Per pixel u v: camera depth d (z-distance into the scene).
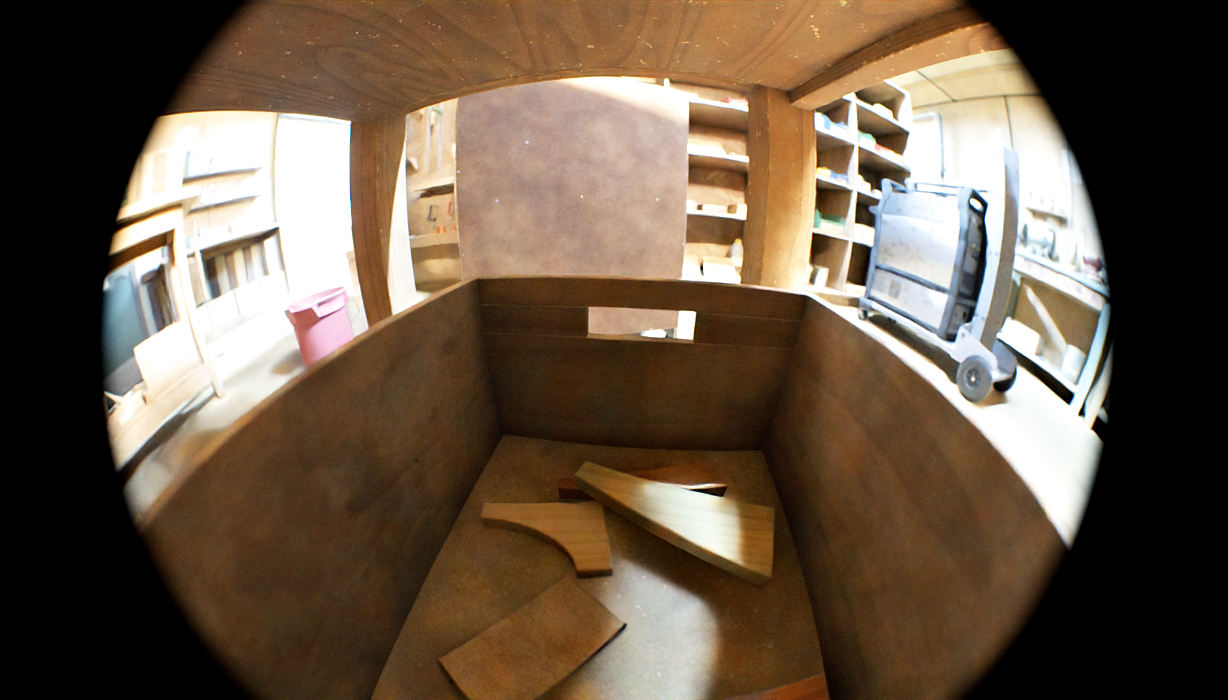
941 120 1.169
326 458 0.108
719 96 1.464
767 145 0.346
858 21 0.087
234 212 1.234
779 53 0.199
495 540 0.223
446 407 0.235
